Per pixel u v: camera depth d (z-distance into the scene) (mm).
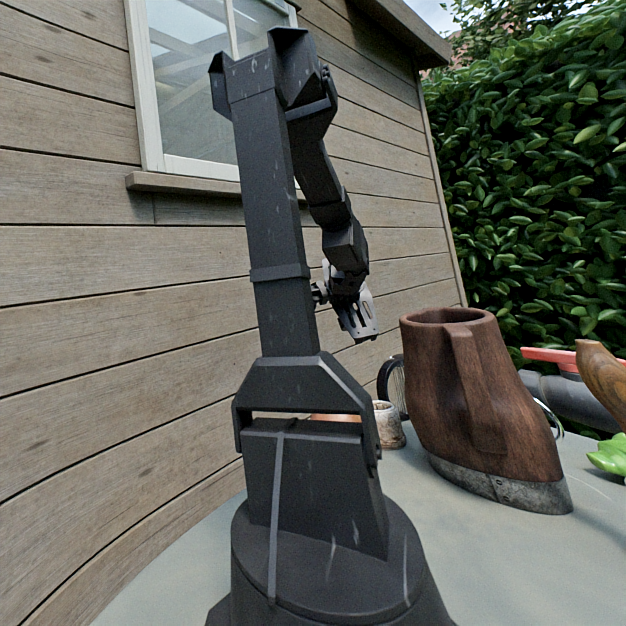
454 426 477
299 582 251
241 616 267
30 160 664
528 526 447
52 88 719
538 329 2289
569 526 457
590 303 2189
